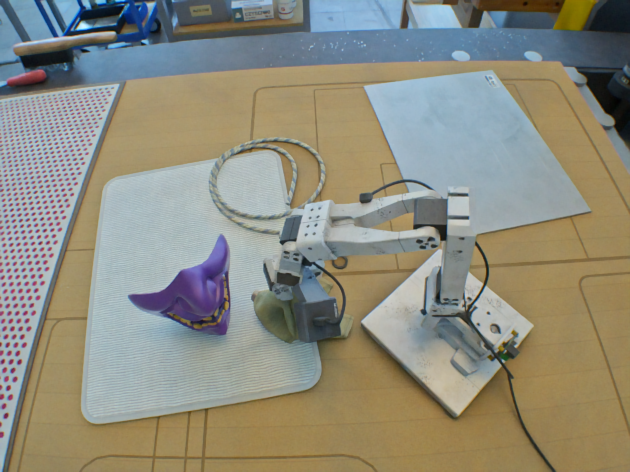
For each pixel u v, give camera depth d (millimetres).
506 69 862
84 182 723
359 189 690
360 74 863
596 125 760
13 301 593
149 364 536
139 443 484
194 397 511
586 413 479
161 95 855
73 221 675
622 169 696
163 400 510
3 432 487
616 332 534
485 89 820
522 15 2205
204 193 694
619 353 517
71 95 870
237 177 711
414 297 561
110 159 756
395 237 345
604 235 621
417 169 706
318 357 535
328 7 2660
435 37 960
